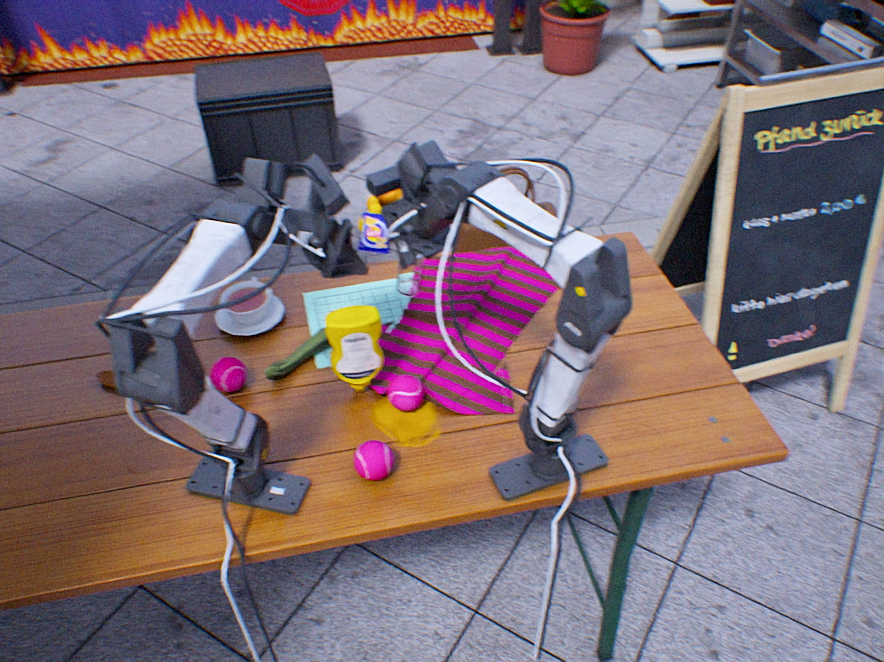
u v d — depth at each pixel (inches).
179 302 34.76
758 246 76.25
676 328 59.23
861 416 91.97
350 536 45.46
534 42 178.01
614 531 80.13
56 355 57.53
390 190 45.13
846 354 87.83
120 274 114.90
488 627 72.18
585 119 152.71
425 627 72.24
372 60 176.56
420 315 59.46
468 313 59.67
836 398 91.02
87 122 153.64
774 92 68.05
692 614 73.02
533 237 36.57
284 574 76.63
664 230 82.45
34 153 143.97
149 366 35.08
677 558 77.71
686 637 71.30
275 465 49.40
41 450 50.53
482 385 54.56
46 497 47.65
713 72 169.61
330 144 133.63
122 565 43.98
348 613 73.38
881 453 87.61
